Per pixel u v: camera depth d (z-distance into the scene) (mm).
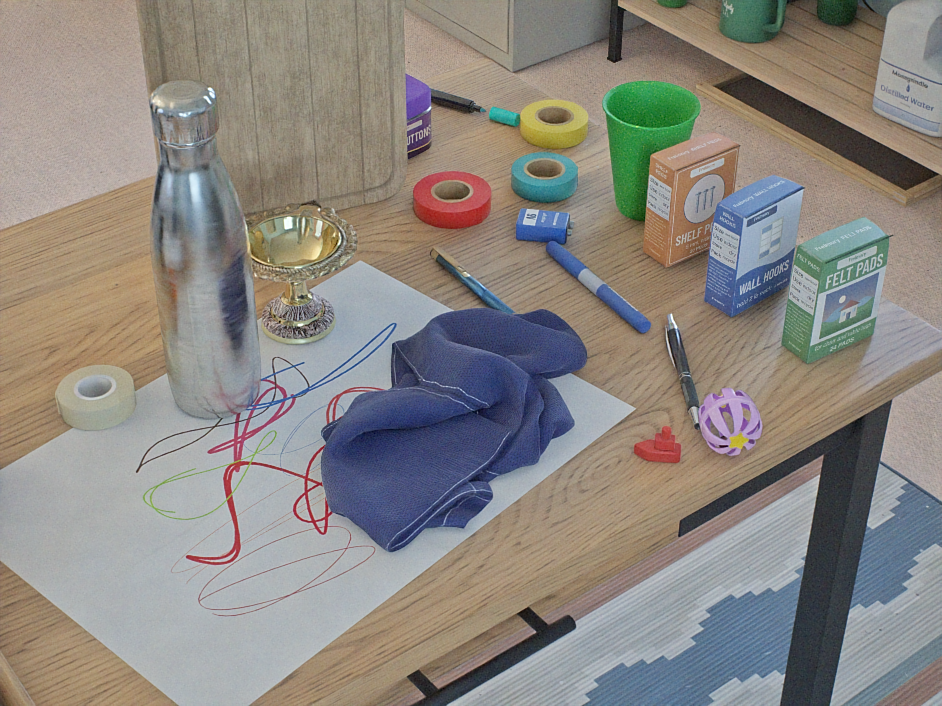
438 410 1195
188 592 1084
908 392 2456
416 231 1434
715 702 1971
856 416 1263
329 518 1141
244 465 1186
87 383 1237
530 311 1339
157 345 1301
